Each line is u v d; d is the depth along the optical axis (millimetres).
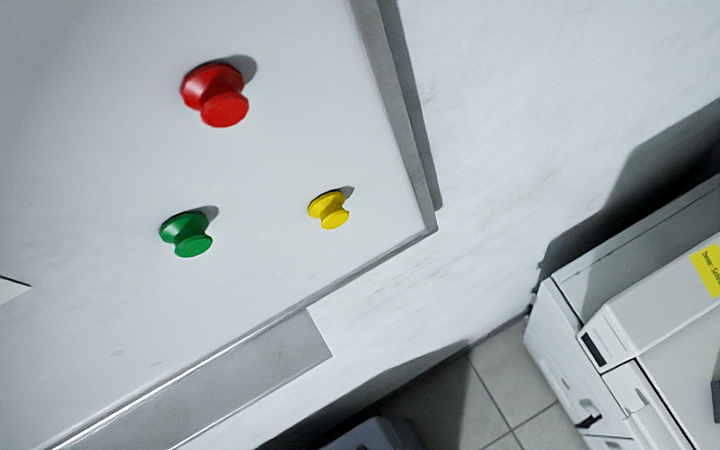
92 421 587
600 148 779
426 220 593
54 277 356
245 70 296
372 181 472
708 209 1061
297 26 290
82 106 262
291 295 587
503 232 873
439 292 975
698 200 1065
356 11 295
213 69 278
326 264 567
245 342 612
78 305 396
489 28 410
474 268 964
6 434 506
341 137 394
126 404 590
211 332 558
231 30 271
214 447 1056
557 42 478
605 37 516
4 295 343
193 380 605
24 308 366
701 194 1067
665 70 663
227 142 336
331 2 289
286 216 446
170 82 277
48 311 383
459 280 978
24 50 226
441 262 833
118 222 344
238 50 283
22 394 460
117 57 250
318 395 1158
